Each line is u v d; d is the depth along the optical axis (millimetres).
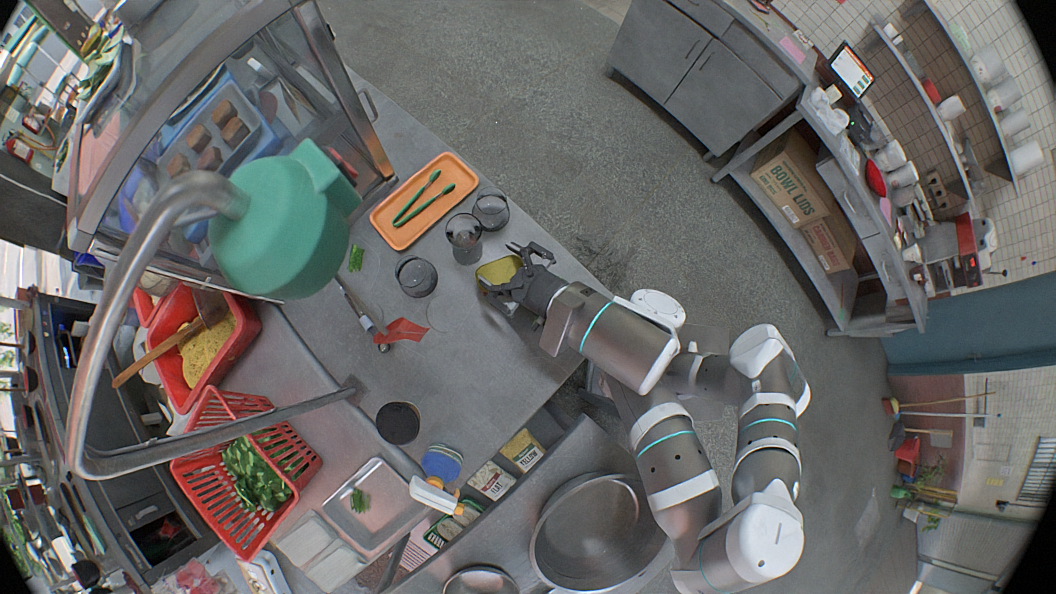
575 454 610
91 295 1049
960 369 766
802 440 1417
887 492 1412
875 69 648
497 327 700
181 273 330
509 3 1763
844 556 1258
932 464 1121
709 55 1085
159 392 1085
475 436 654
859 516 1345
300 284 153
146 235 72
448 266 712
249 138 370
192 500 363
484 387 675
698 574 242
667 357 394
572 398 1351
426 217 725
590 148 1574
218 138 383
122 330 1087
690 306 1479
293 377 631
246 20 184
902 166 772
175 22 1586
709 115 1360
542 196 1497
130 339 1093
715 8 864
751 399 402
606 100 1651
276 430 530
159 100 157
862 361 1579
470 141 1516
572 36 1740
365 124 495
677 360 836
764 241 1607
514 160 1518
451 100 1553
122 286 68
